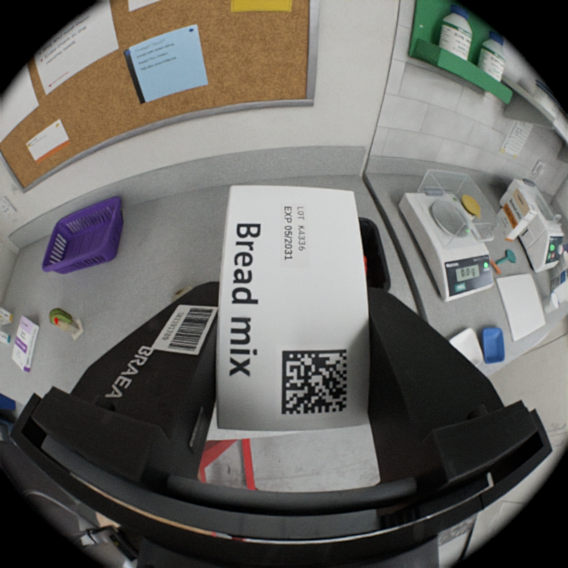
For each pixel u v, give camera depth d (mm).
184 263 507
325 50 317
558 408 354
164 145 478
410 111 440
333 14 231
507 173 588
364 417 73
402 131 501
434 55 230
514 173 578
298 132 512
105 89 285
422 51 252
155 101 360
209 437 355
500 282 464
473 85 312
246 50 302
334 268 87
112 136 397
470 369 55
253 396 74
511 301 438
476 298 458
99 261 497
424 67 313
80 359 406
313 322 81
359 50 310
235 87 377
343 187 603
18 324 431
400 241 526
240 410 72
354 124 495
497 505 436
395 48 285
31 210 473
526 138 397
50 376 378
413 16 187
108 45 190
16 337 385
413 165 601
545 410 447
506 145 465
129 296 474
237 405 73
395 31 245
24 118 208
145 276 495
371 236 487
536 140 381
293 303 83
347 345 80
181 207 581
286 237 90
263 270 86
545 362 538
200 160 531
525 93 182
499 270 474
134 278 493
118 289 482
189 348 65
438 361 60
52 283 492
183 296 91
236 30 256
